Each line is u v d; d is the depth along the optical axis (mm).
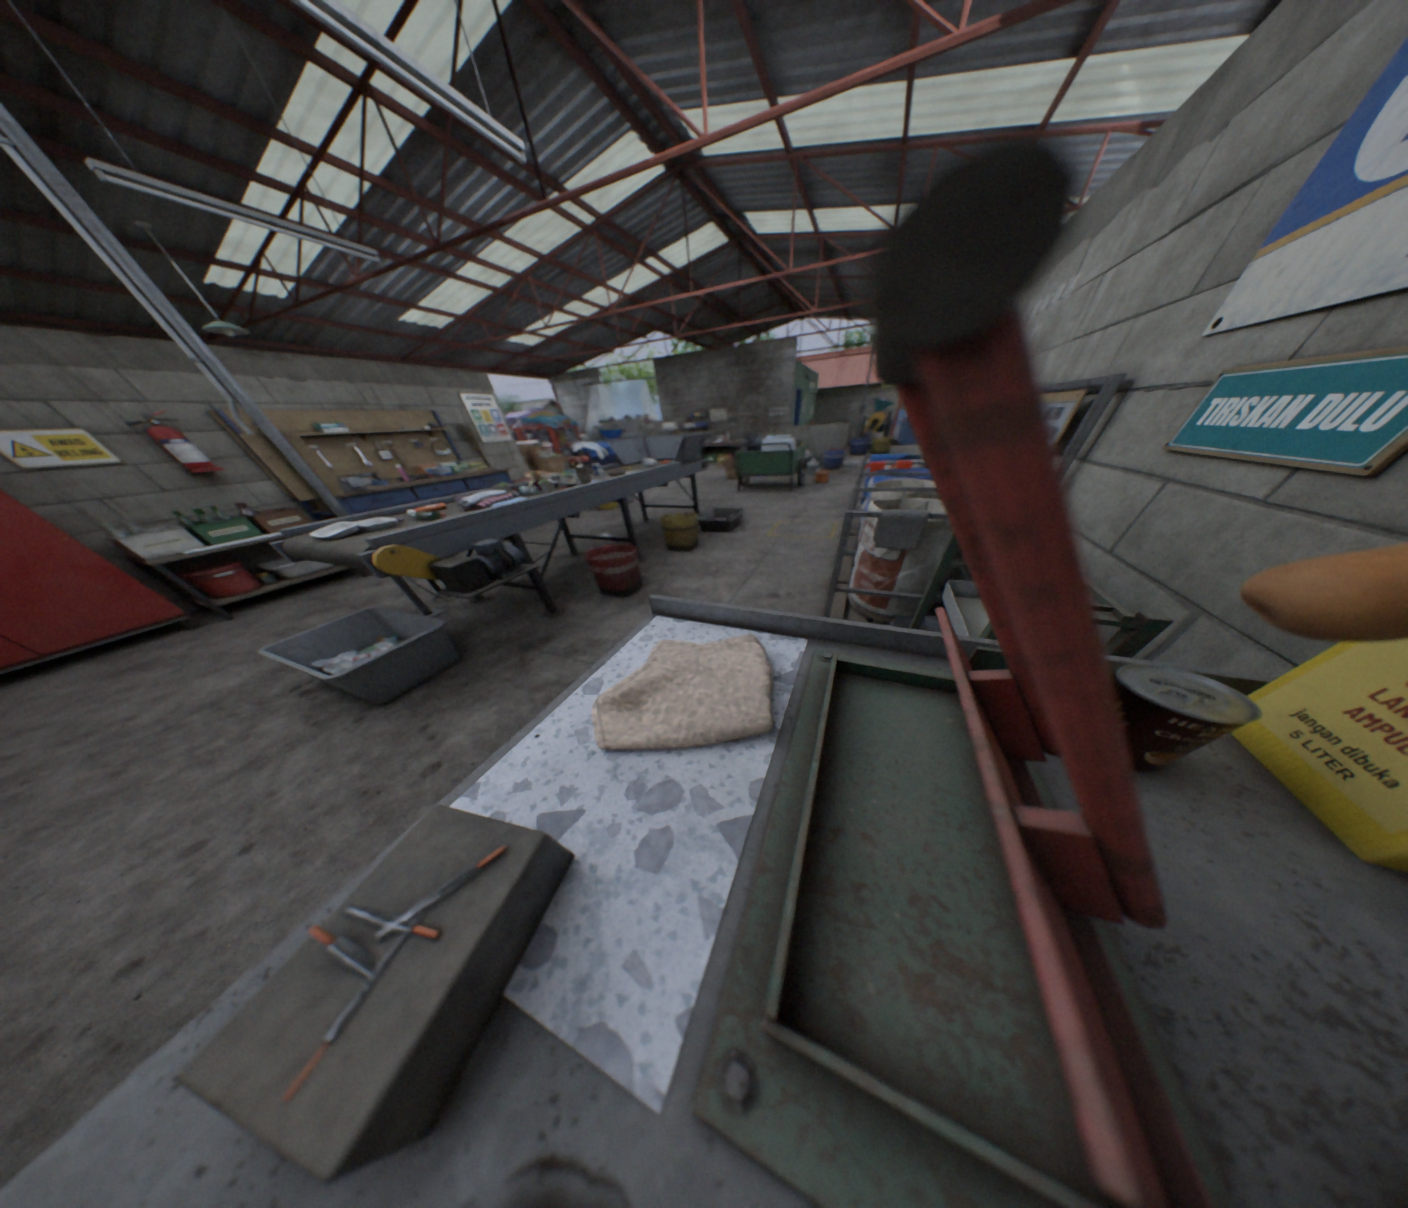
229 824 1017
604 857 287
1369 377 431
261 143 2914
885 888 253
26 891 889
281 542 1456
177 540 2126
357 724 1352
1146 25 2280
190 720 1436
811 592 2114
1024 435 72
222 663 1821
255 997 182
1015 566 89
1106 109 2914
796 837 284
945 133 3300
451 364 8101
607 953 234
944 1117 157
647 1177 164
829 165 3891
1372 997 197
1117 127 2932
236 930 787
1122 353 923
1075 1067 104
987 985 208
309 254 4155
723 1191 160
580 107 3206
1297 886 243
